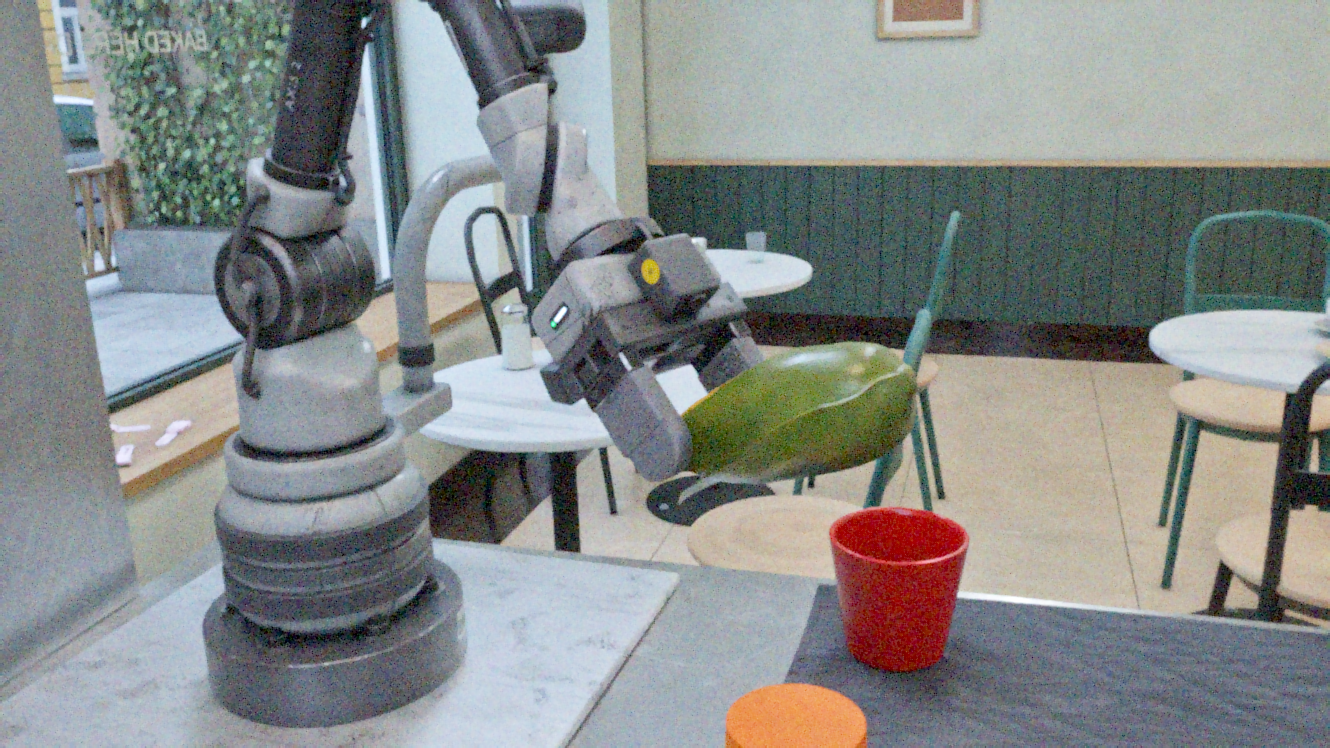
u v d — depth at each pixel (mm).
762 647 854
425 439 3508
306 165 711
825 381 532
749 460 561
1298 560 2050
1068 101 4917
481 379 2351
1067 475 3680
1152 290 5024
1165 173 4879
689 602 925
